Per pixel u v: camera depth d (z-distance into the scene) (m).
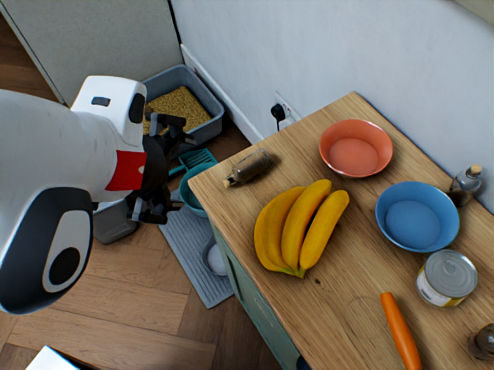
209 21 1.540
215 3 1.404
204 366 1.337
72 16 1.634
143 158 0.432
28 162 0.304
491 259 0.696
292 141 0.853
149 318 1.430
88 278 1.521
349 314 0.662
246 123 1.718
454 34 0.642
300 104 1.229
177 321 1.418
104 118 0.408
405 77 0.785
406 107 0.825
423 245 0.710
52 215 0.322
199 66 1.909
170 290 1.478
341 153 0.822
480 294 0.666
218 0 1.369
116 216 1.467
